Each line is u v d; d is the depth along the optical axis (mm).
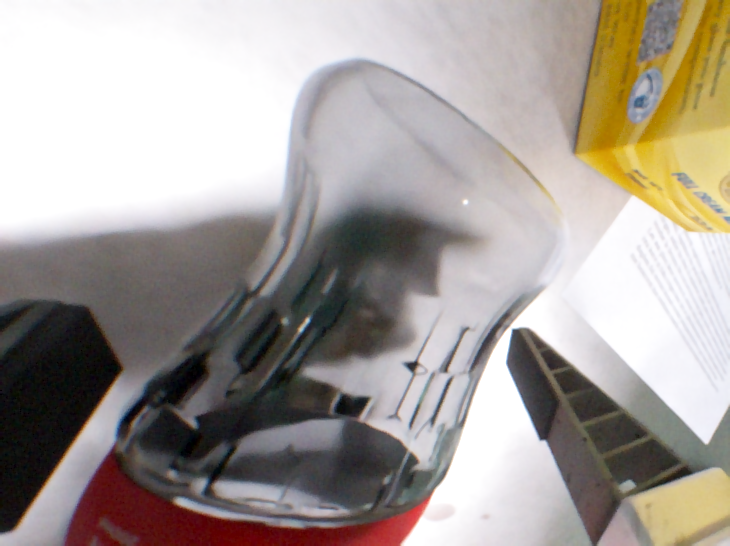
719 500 63
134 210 63
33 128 54
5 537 64
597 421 72
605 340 165
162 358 71
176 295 69
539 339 90
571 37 110
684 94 90
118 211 62
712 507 61
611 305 161
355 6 75
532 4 99
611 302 160
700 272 207
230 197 71
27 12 51
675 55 92
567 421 71
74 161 58
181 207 67
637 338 183
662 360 207
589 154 117
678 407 241
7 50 51
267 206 75
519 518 161
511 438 143
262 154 72
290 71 71
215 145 67
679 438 258
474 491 138
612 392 182
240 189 71
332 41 74
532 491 162
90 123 58
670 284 189
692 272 201
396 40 81
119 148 60
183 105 63
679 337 213
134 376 69
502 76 99
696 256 199
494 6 93
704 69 86
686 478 66
